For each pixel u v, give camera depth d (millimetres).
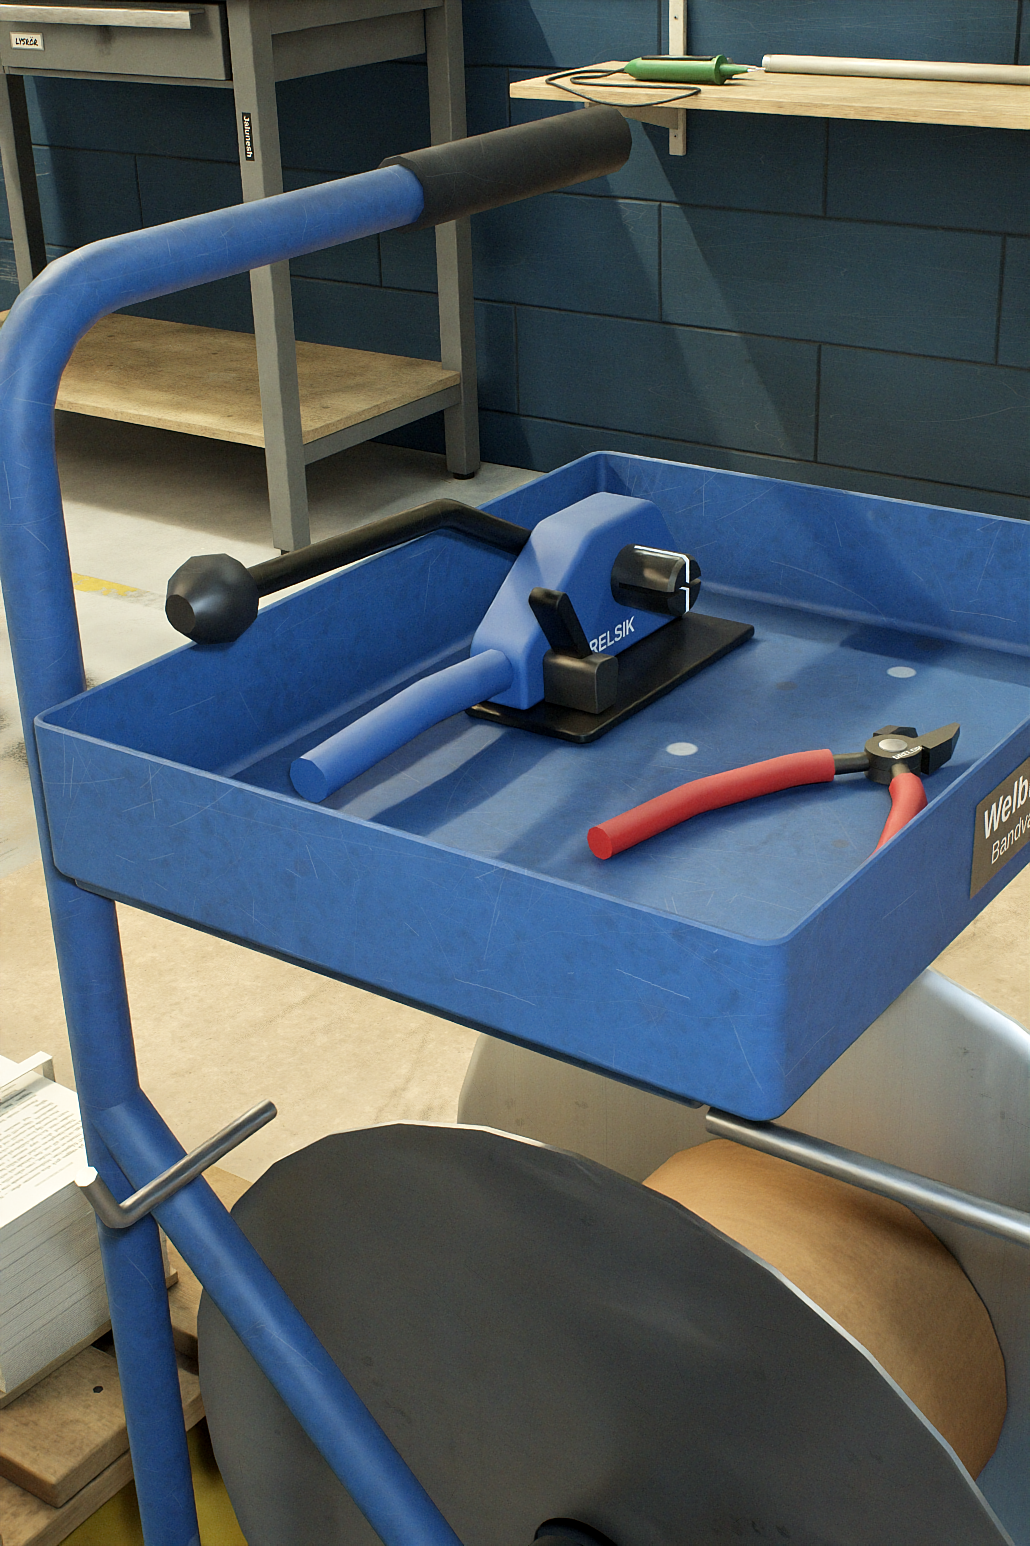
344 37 3249
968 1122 920
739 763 784
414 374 3623
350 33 3258
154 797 678
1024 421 3166
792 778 756
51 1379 1303
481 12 3456
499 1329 855
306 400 3493
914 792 729
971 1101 915
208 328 3987
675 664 859
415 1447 921
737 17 3193
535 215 3545
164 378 3657
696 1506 824
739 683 853
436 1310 875
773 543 925
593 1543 1004
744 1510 808
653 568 837
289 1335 815
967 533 868
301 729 824
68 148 4136
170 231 743
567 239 3525
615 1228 791
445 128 3453
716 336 3426
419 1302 879
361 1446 811
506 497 907
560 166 914
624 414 3592
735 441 3481
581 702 815
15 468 705
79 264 710
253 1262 821
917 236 3155
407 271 3751
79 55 3227
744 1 3176
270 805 646
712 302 3407
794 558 922
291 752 808
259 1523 1022
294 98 3754
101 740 686
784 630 904
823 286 3278
